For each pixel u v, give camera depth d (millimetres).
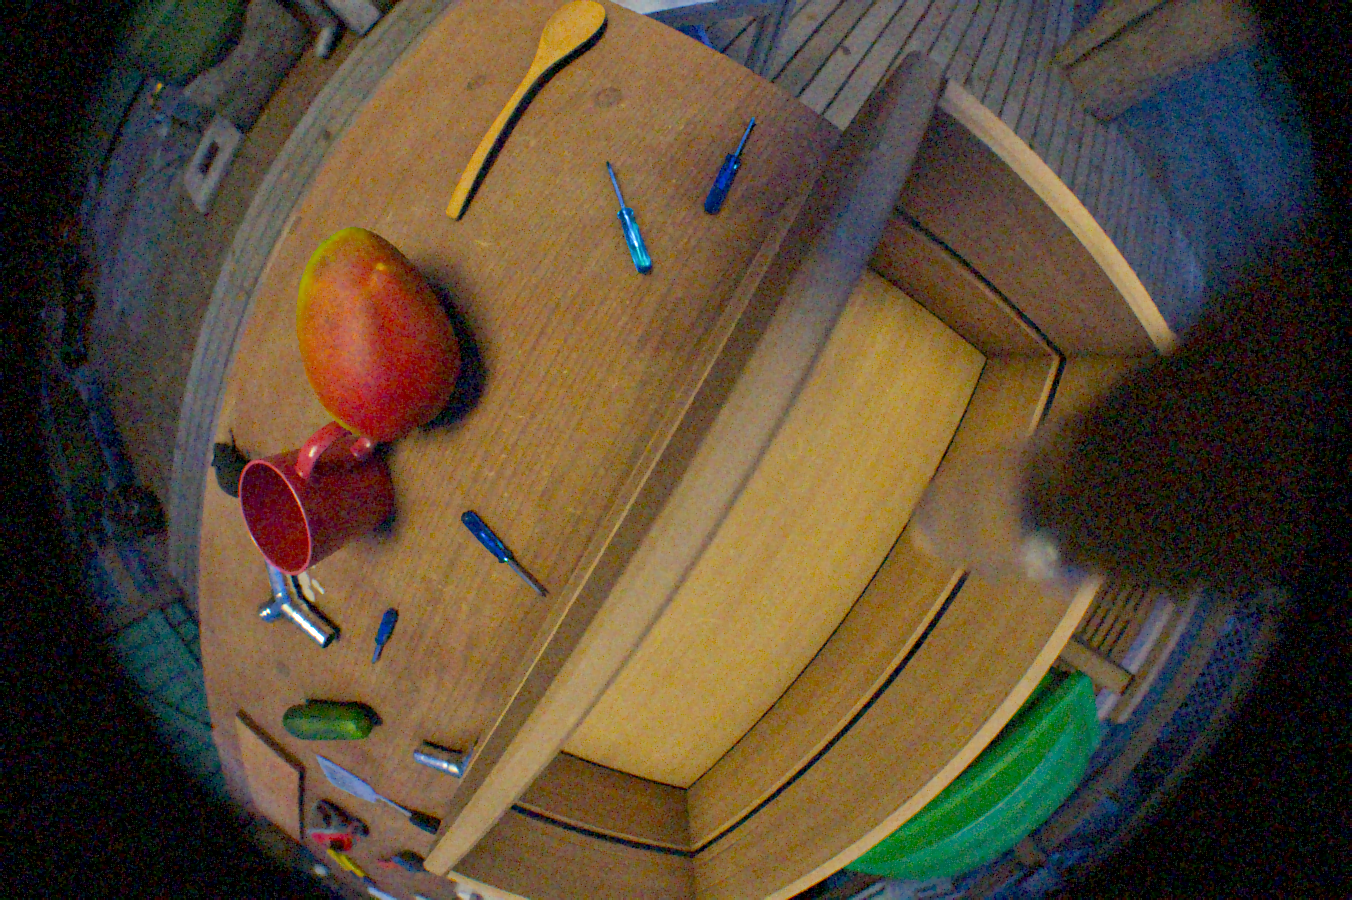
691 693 244
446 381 217
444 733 256
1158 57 704
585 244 275
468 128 268
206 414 908
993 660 130
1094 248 111
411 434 263
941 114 110
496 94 270
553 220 273
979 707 118
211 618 227
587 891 110
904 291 258
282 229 956
